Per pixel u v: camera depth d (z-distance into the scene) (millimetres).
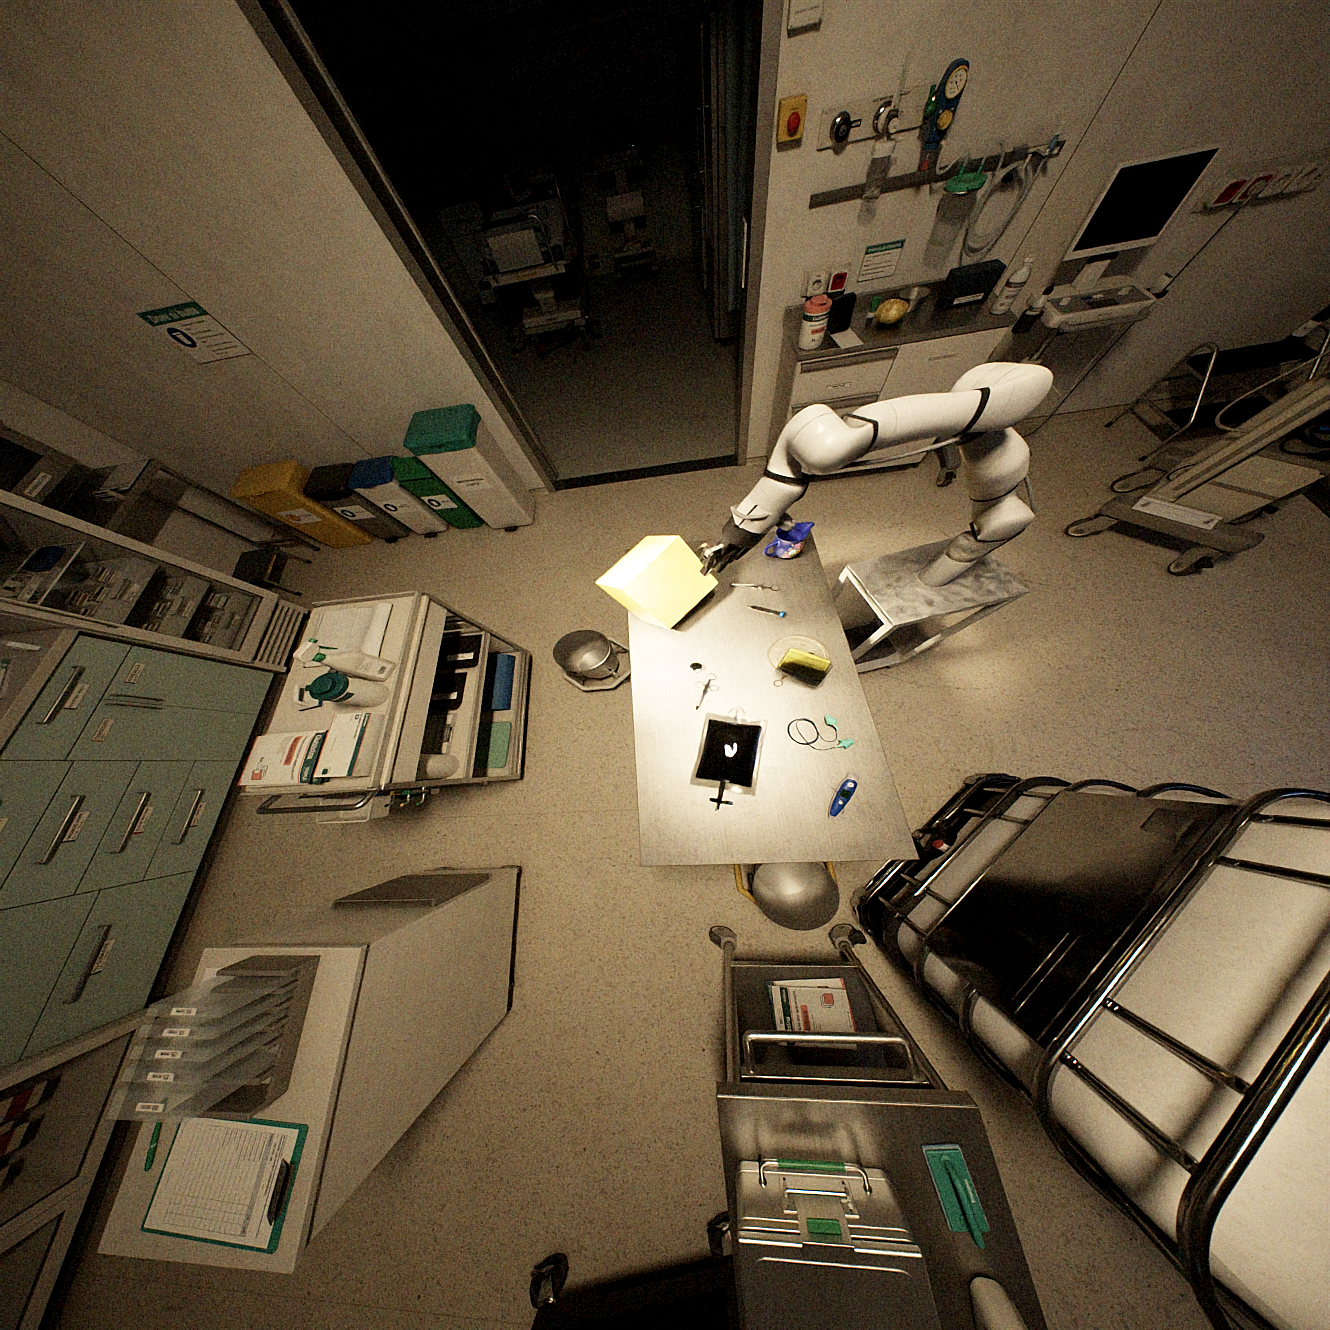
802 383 1775
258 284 1551
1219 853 723
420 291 1602
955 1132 689
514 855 1778
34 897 1417
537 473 2605
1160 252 1609
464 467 2125
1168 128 1282
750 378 2038
